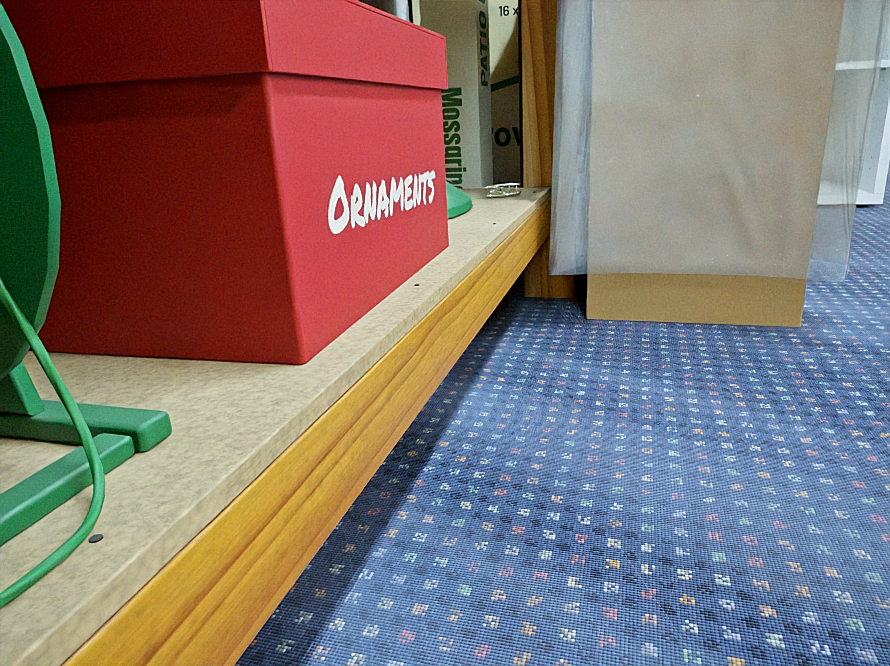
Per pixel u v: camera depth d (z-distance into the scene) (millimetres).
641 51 875
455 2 1118
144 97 310
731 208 908
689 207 923
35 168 201
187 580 217
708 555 472
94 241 345
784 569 454
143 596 197
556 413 705
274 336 337
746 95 858
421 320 446
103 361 361
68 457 236
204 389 315
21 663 158
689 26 850
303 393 304
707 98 872
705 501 536
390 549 496
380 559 486
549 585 450
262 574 262
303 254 333
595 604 431
